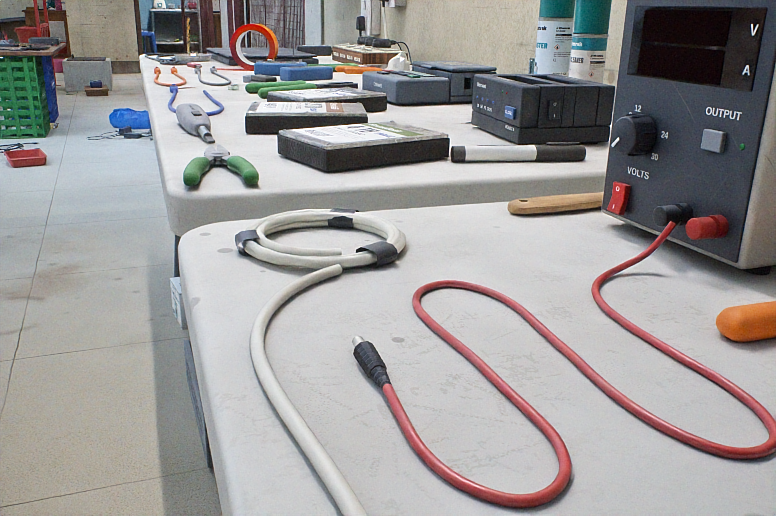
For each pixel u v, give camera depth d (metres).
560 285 0.413
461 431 0.269
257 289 0.398
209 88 1.323
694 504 0.231
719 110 0.417
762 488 0.240
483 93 0.907
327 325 0.355
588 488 0.238
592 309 0.381
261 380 0.294
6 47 5.027
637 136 0.461
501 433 0.268
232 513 0.231
